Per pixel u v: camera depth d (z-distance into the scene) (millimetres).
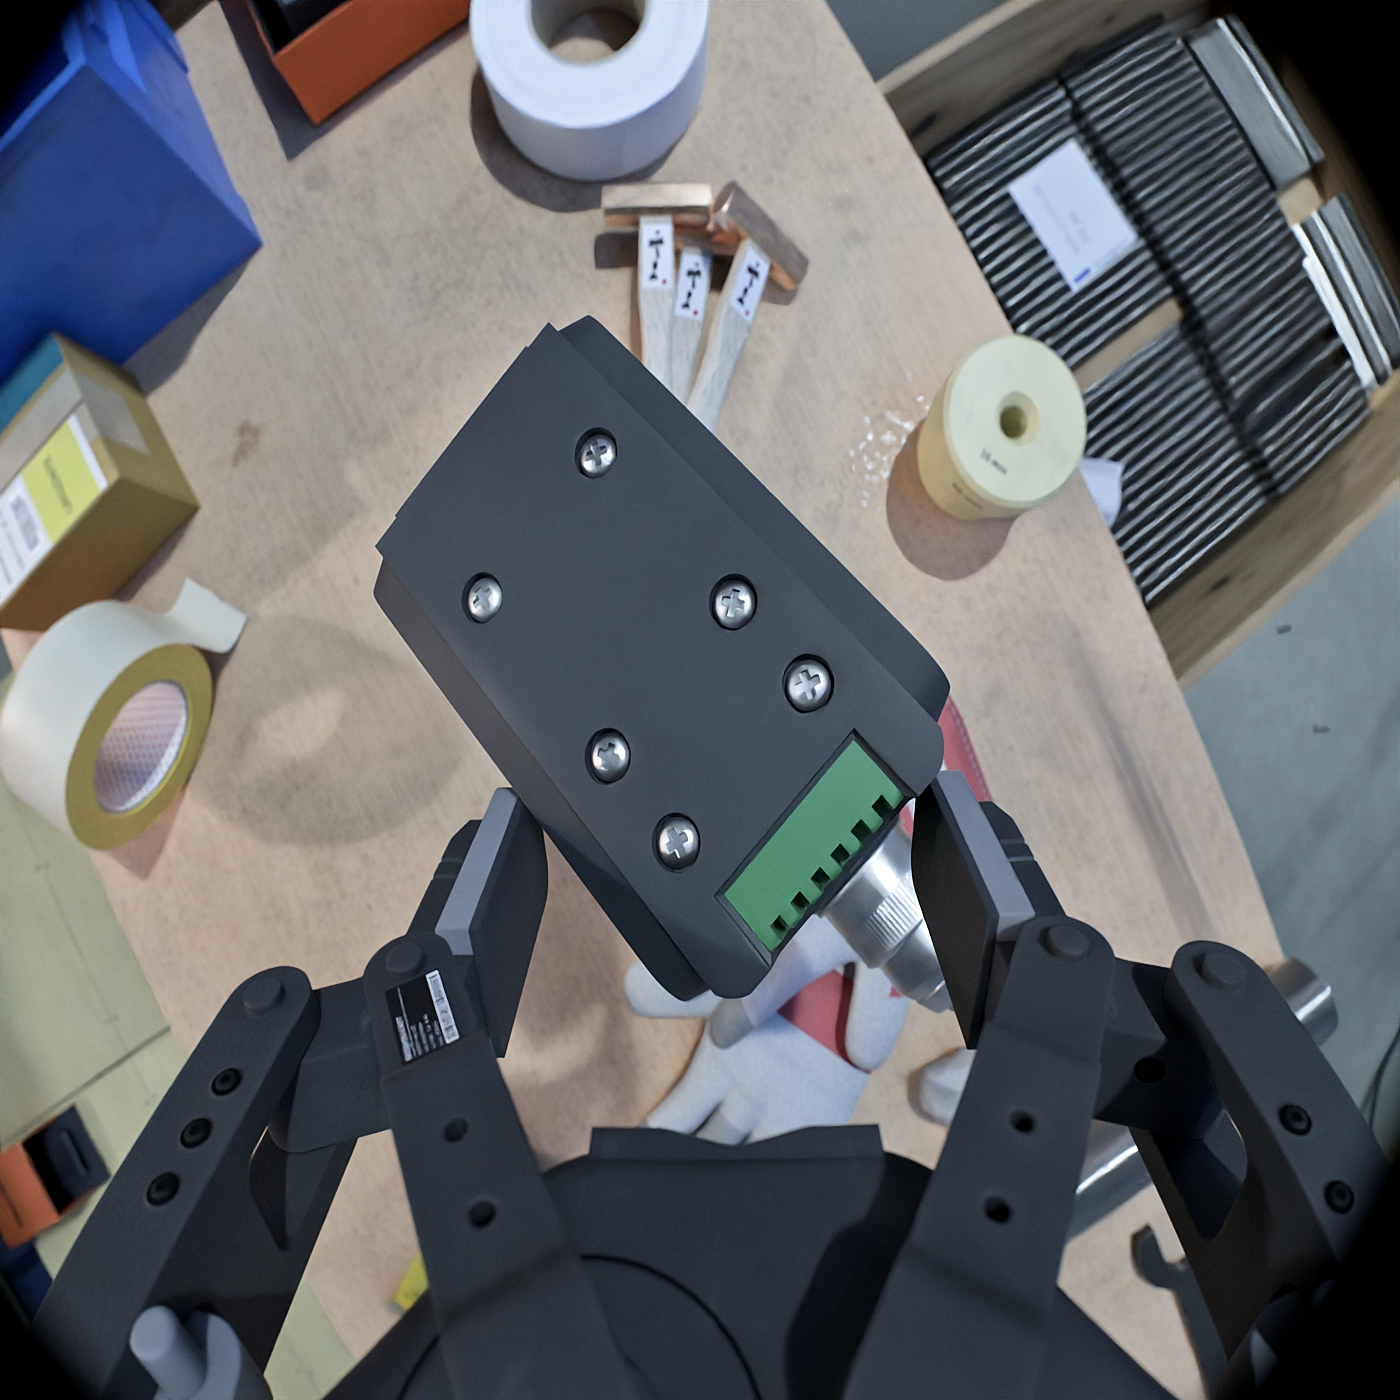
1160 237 1116
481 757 496
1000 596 485
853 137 482
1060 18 942
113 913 1275
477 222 490
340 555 496
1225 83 1108
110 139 351
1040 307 1114
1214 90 1120
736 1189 69
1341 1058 1349
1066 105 1083
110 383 456
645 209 449
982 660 486
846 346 485
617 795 120
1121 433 1110
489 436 135
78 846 1274
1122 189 1102
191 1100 79
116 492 421
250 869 501
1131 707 484
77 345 436
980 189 1106
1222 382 1126
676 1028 496
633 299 488
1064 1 901
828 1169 70
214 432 497
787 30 482
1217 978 80
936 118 1019
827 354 485
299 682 498
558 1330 52
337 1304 506
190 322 496
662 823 120
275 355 495
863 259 484
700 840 118
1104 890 487
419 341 492
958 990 110
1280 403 1135
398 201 491
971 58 914
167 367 497
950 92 970
